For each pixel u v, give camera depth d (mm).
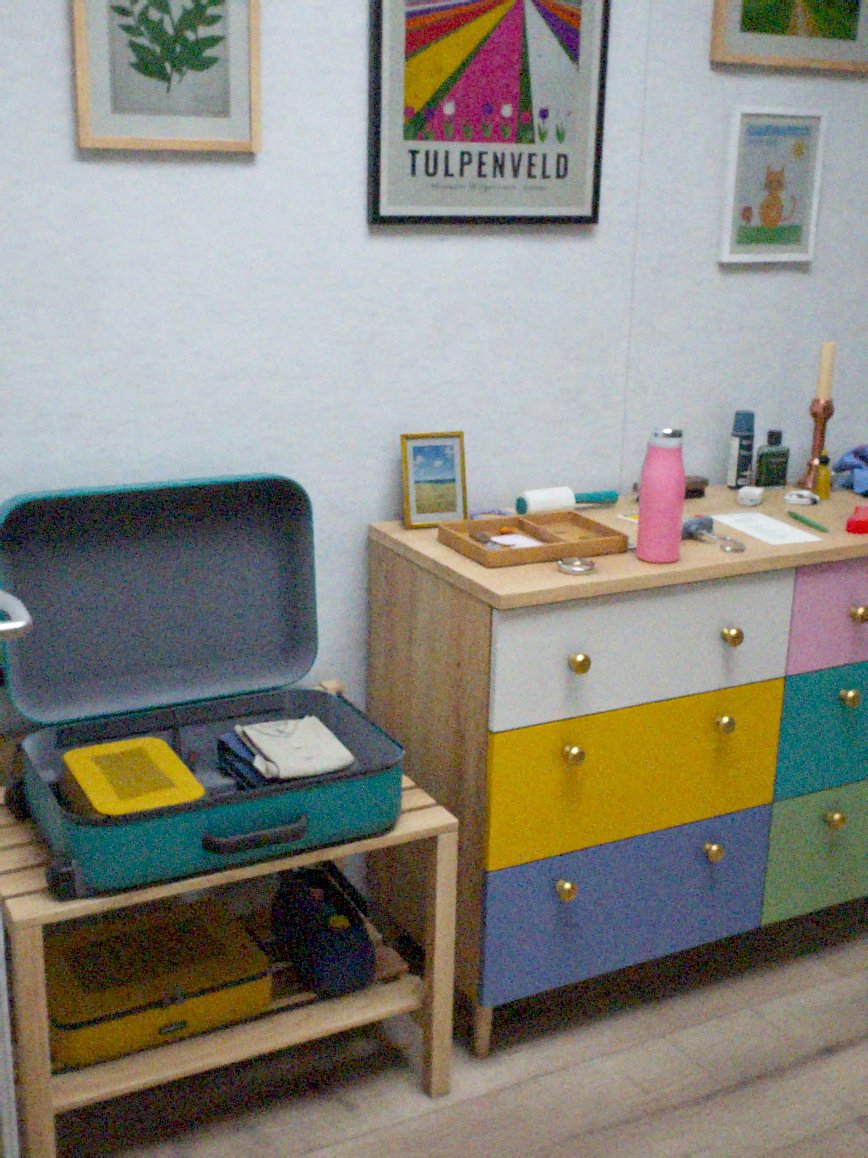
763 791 2488
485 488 2598
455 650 2247
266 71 2201
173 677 2351
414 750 2425
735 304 2762
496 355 2535
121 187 2143
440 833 2154
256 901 2599
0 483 2174
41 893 1922
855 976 2667
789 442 2924
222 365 2294
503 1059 2396
